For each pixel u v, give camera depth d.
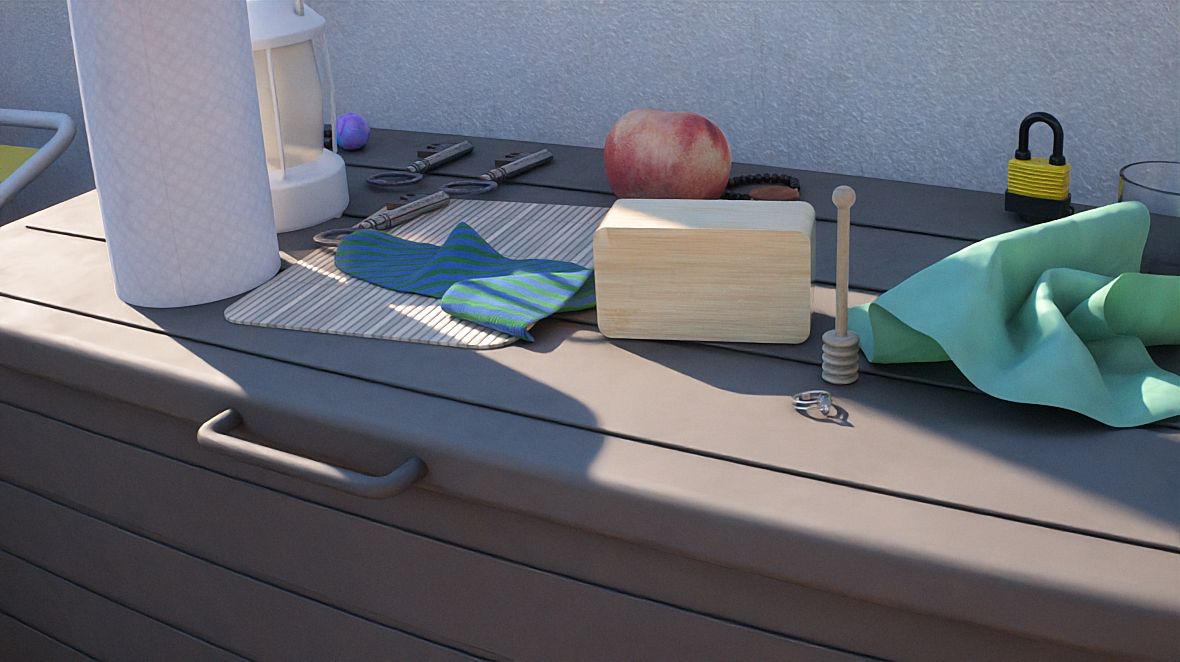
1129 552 0.548
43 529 0.978
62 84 1.624
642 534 0.639
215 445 0.730
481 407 0.719
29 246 1.033
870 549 0.578
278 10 0.975
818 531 0.590
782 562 0.603
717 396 0.710
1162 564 0.537
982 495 0.597
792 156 1.150
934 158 1.083
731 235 0.746
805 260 0.744
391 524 0.759
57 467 0.930
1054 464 0.619
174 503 0.863
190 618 0.910
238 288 0.893
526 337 0.783
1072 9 0.975
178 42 0.813
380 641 0.803
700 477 0.636
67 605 1.006
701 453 0.656
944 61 1.046
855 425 0.670
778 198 1.011
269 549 0.826
